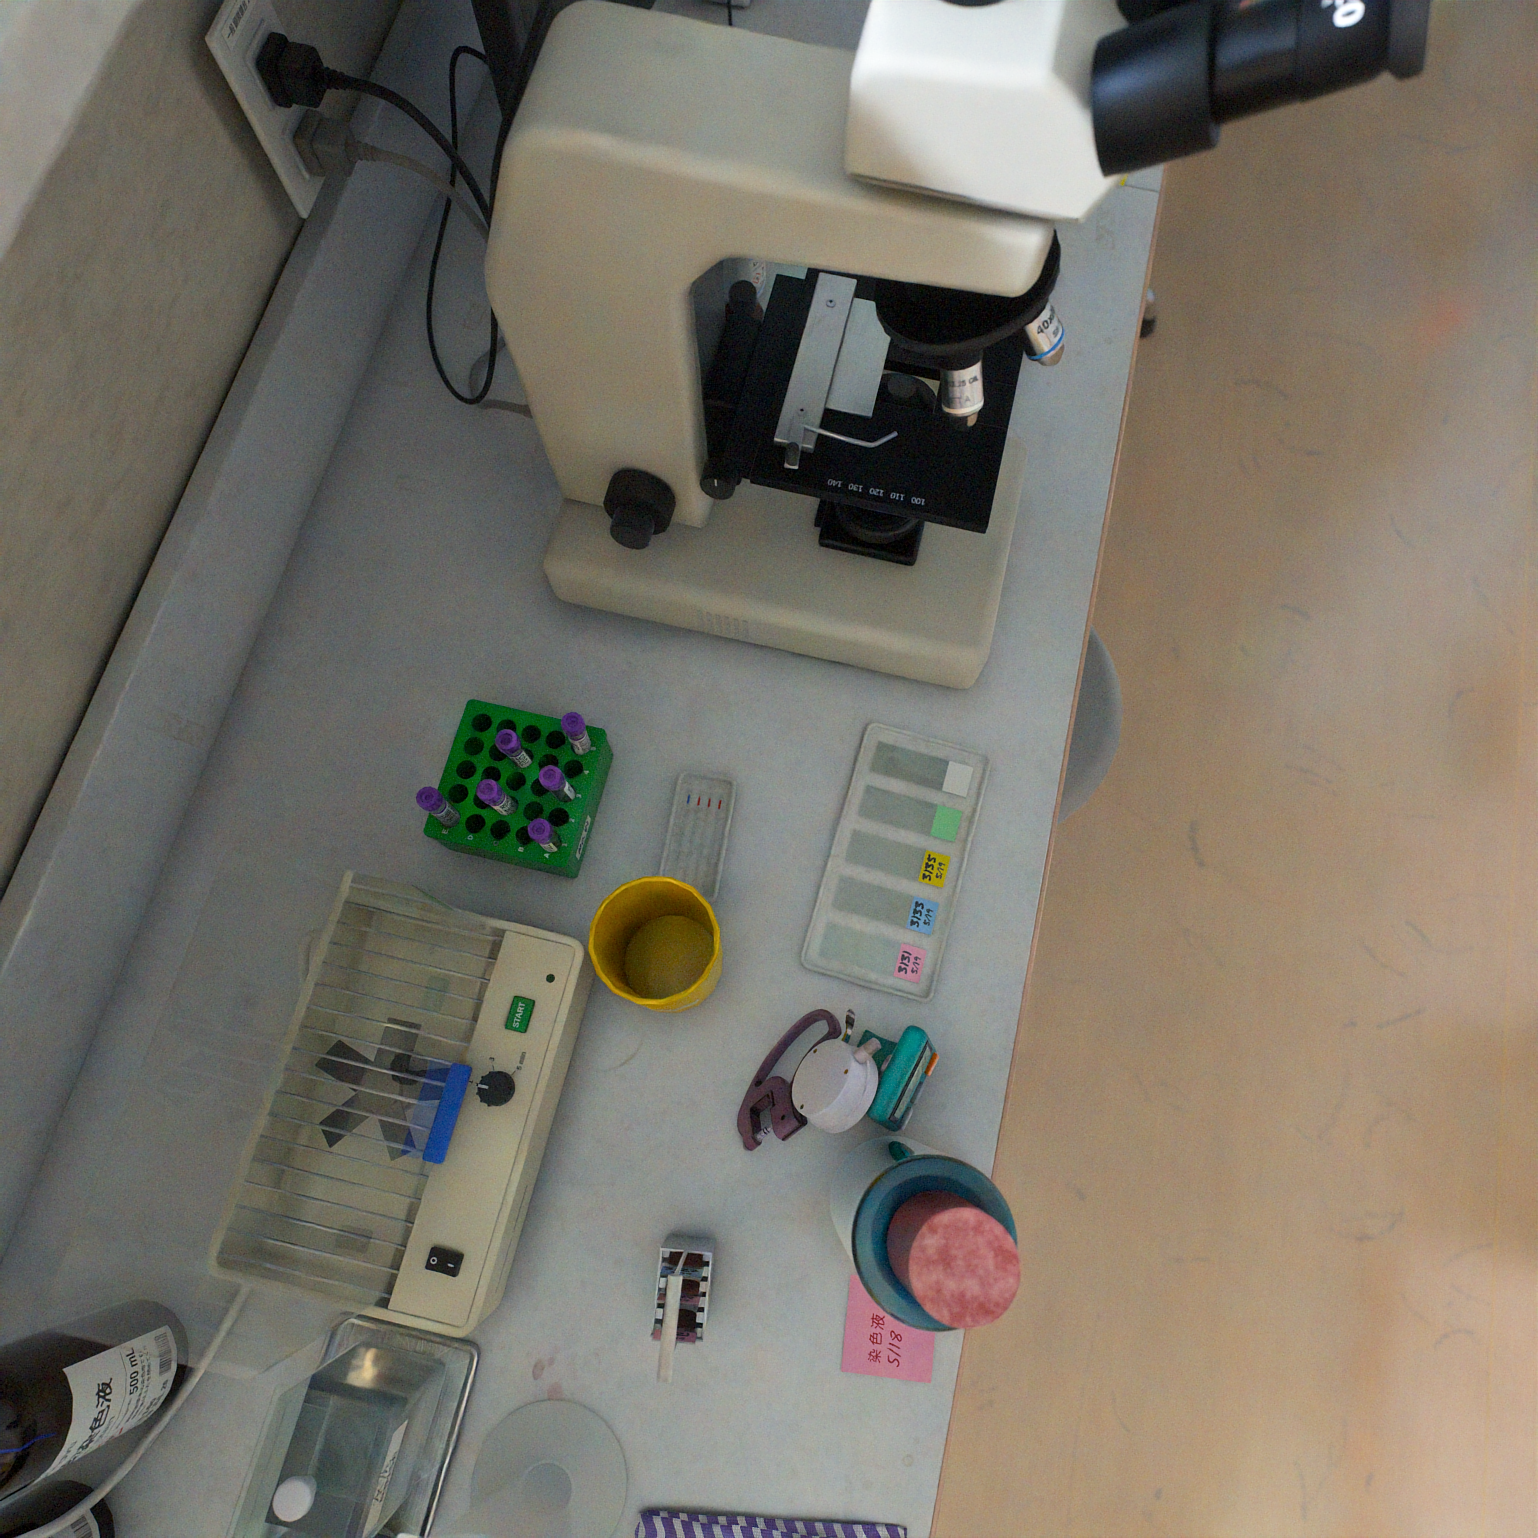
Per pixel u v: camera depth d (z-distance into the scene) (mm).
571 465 632
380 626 719
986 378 551
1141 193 833
